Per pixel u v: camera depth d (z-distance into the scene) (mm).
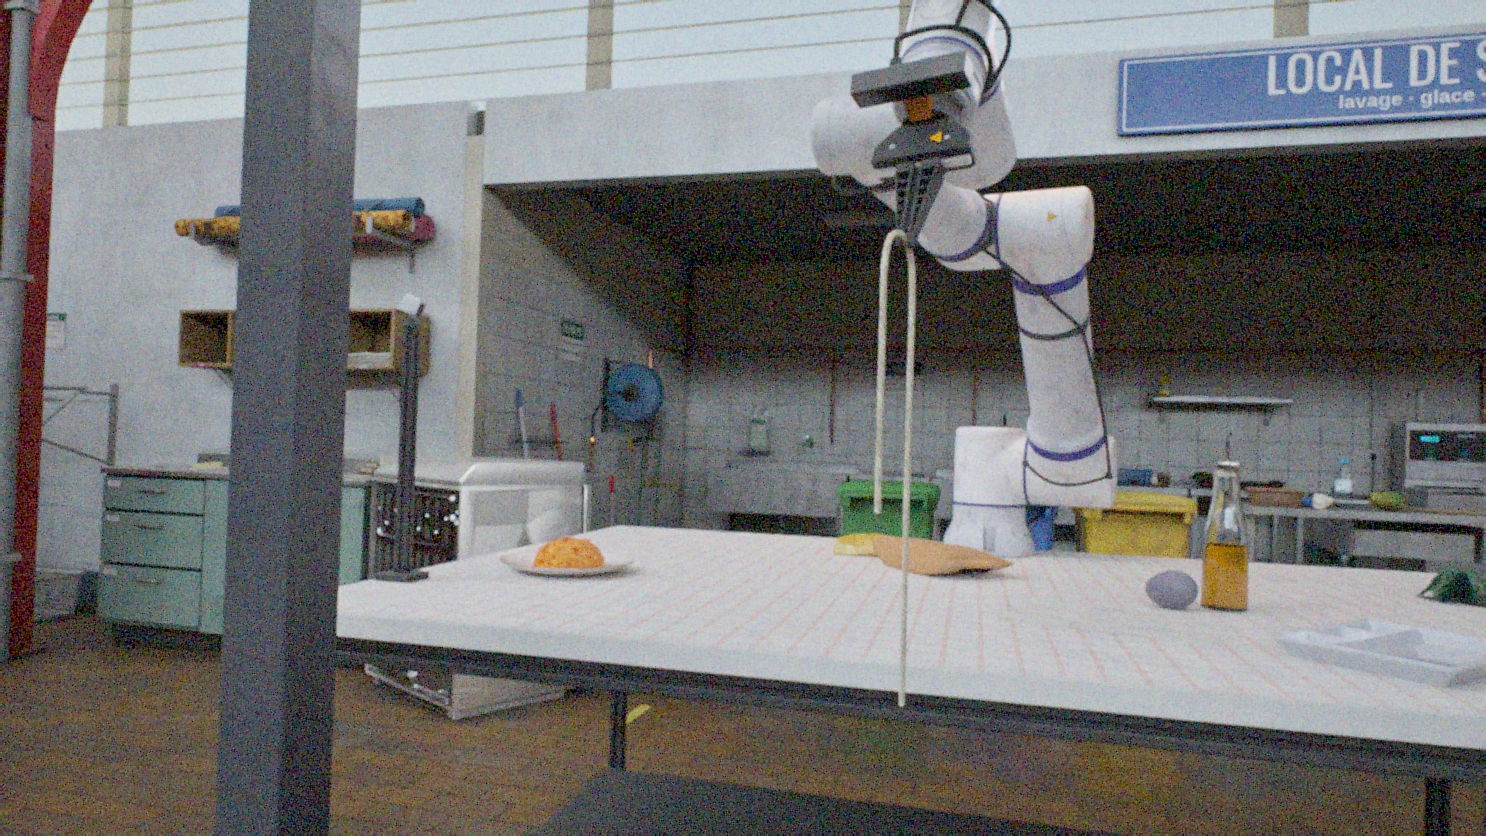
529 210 5243
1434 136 3631
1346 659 1062
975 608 1384
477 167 4762
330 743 1006
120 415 5344
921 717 1019
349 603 1265
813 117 1239
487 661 1163
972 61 1027
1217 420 6886
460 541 3513
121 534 4549
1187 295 6967
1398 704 914
